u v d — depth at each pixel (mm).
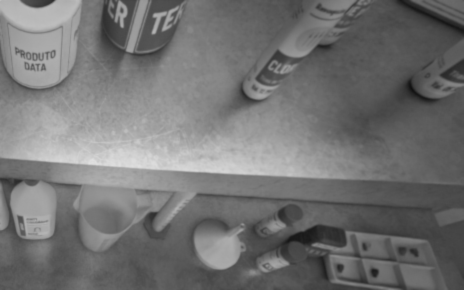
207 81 272
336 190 251
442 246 694
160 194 745
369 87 264
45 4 272
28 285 677
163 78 275
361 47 277
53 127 261
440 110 255
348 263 681
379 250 689
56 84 276
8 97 272
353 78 267
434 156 243
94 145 254
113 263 690
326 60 275
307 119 256
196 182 257
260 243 700
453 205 258
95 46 290
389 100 259
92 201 742
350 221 714
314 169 242
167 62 281
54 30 230
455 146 245
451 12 277
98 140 255
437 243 696
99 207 737
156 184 265
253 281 673
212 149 250
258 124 256
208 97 267
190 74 275
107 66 281
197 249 684
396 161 242
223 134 254
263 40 285
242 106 262
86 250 701
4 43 256
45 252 701
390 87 263
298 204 729
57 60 254
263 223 683
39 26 227
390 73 268
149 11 252
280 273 678
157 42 277
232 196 739
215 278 676
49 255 699
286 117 258
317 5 204
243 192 264
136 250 699
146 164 247
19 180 766
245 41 285
